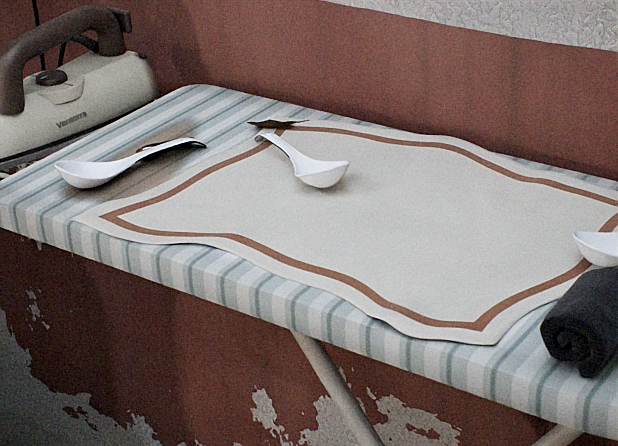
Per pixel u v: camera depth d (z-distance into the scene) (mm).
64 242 1253
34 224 1271
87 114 1455
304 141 1377
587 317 945
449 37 1340
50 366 2083
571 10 1242
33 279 2005
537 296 1070
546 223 1184
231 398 1828
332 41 1438
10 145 1401
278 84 1515
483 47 1320
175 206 1255
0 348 2155
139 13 1607
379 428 1665
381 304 1071
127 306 1885
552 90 1292
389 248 1158
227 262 1152
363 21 1400
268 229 1202
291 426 1772
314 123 1418
